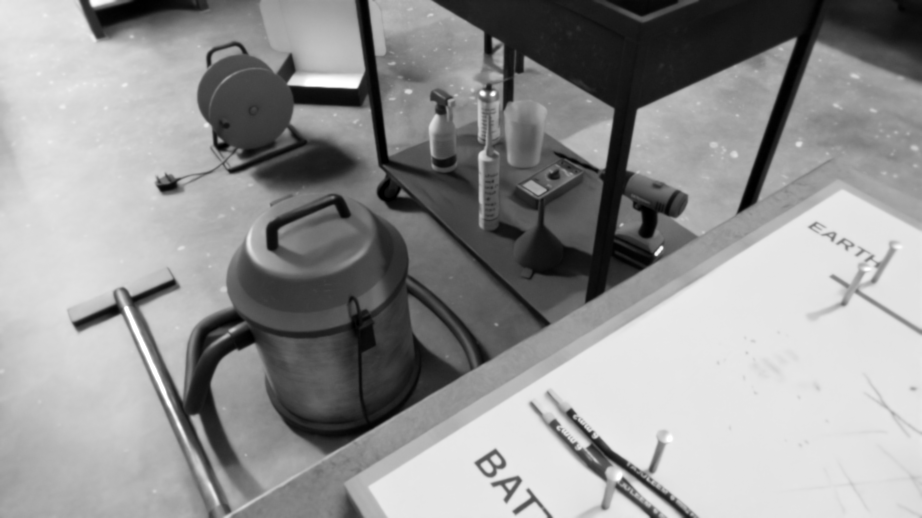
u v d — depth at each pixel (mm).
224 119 2006
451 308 1662
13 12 3055
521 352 427
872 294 432
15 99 2479
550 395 381
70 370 1558
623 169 1057
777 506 332
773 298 432
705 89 2383
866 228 477
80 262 1825
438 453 359
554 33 1045
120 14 3003
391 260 1250
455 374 1517
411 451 361
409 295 1699
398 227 1890
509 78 1872
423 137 2216
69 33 2876
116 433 1432
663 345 407
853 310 423
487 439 364
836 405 373
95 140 2262
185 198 2016
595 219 1695
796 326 415
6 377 1549
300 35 2456
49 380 1539
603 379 390
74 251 1858
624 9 907
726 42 1036
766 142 1331
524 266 1573
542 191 1727
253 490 1328
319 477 368
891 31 2661
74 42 2811
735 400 377
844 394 378
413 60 2606
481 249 1627
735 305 429
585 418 372
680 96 2354
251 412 1460
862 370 389
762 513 330
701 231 1840
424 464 354
